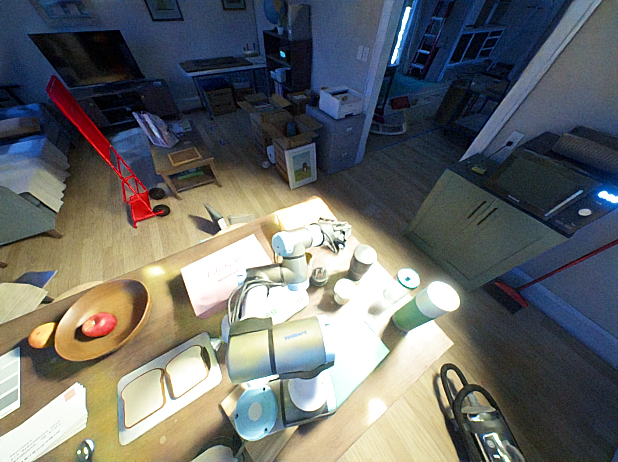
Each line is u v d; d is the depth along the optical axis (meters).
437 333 0.718
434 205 1.676
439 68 5.370
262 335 0.319
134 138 3.246
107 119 3.165
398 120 3.937
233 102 3.862
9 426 0.544
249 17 3.558
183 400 0.579
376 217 2.300
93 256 1.890
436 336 0.712
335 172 2.804
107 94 2.970
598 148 0.952
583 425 1.246
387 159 3.059
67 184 2.511
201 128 3.517
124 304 0.744
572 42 1.071
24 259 1.851
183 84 3.705
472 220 1.461
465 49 6.153
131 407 0.557
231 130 3.501
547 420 1.256
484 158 1.557
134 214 2.106
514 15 6.211
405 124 3.560
